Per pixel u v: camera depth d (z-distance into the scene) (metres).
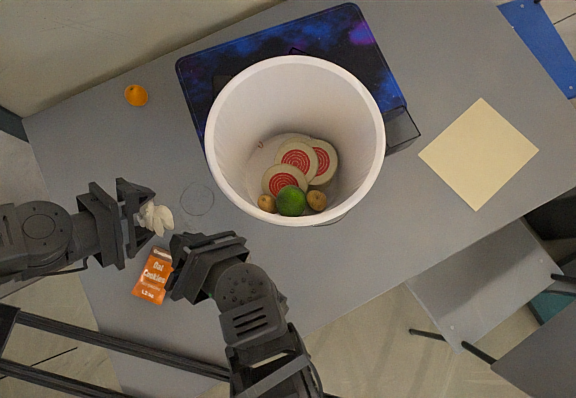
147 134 0.801
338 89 0.575
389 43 0.851
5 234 0.308
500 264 1.003
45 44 0.743
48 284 1.433
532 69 0.833
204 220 0.755
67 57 0.800
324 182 0.729
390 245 0.741
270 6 0.972
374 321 1.394
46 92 0.864
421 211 0.757
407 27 0.861
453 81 0.827
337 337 1.381
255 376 0.347
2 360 0.687
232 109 0.575
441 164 0.780
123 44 0.844
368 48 0.846
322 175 0.729
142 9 0.781
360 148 0.602
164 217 0.458
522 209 0.757
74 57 0.810
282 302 0.371
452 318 0.971
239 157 0.700
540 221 1.407
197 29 0.917
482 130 0.797
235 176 0.650
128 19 0.787
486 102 0.814
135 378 0.686
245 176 0.769
